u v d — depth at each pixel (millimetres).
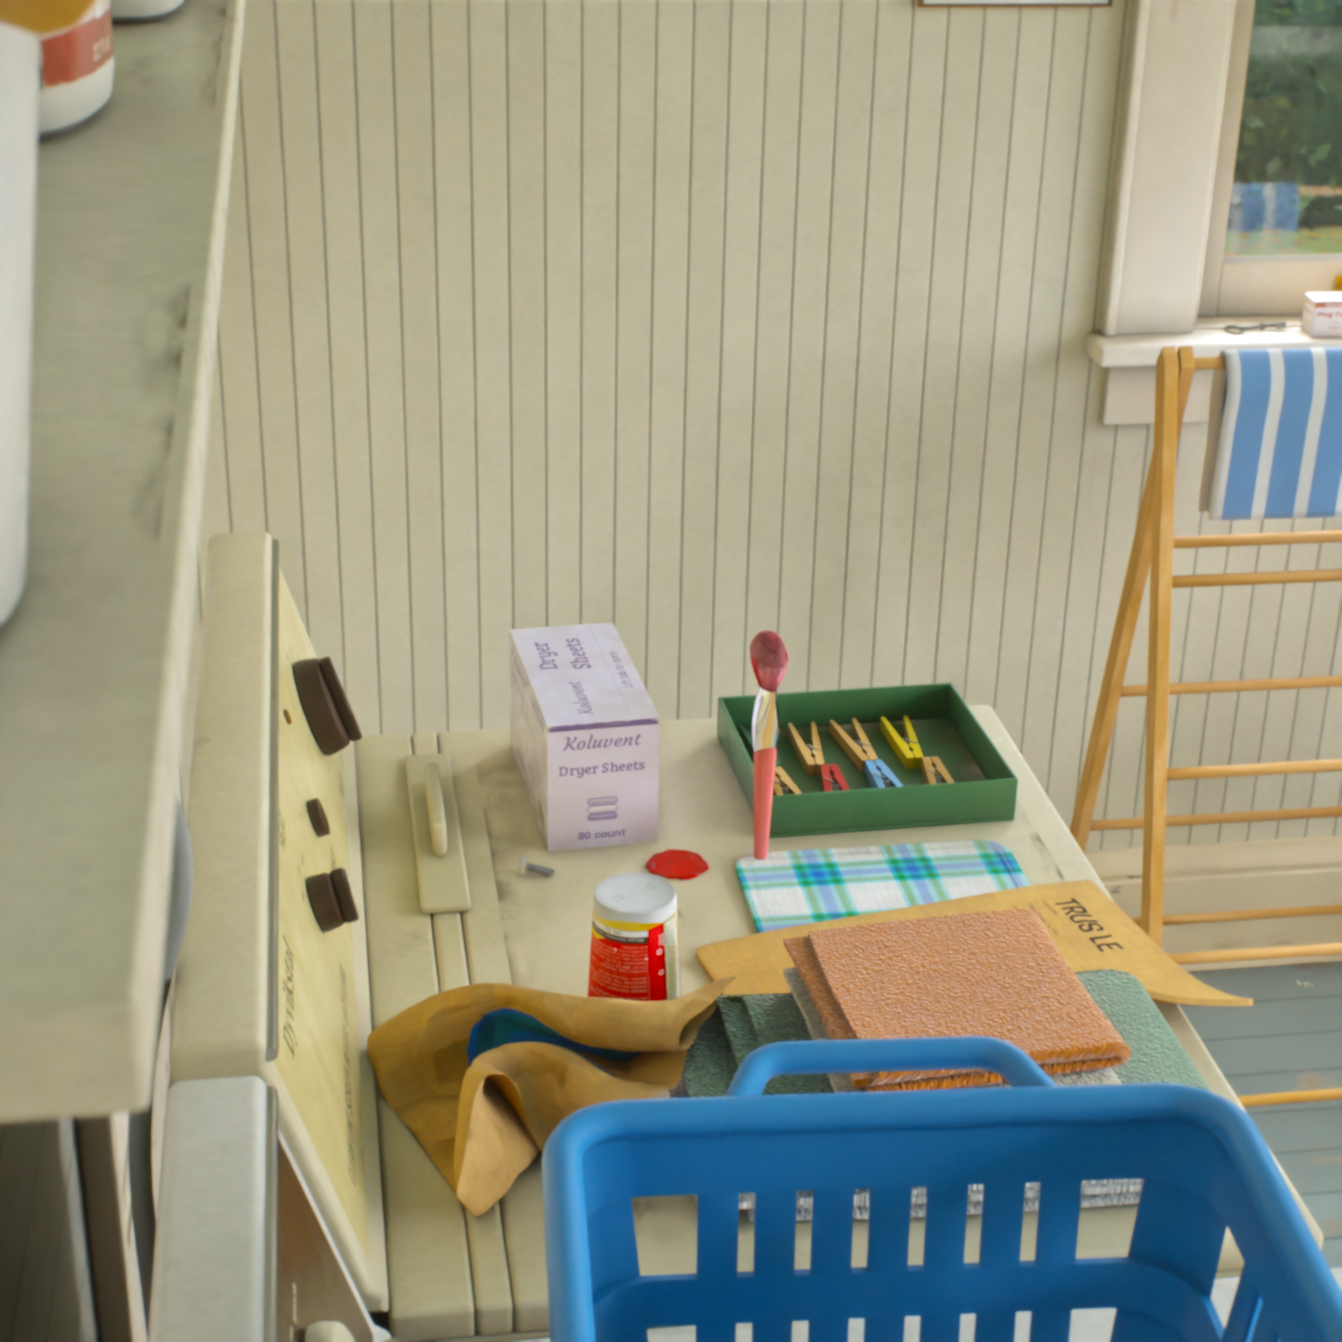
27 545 458
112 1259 1975
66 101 784
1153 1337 1063
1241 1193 995
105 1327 2004
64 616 427
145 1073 319
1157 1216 1046
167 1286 966
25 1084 315
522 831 1686
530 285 2715
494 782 1754
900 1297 1046
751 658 1584
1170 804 3166
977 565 2963
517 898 1600
